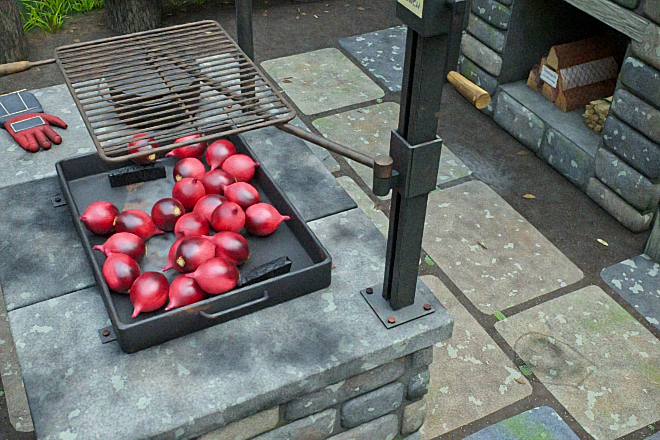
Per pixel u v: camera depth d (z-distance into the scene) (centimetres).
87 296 158.9
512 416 197.3
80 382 141.4
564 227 258.3
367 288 160.8
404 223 141.7
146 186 187.5
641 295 233.1
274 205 181.8
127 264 154.9
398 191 137.8
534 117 286.1
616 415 198.1
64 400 138.2
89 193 184.8
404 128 131.7
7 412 194.9
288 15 386.6
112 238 161.1
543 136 285.7
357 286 162.9
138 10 359.8
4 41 330.3
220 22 378.4
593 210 265.9
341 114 312.3
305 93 325.1
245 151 191.6
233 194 174.8
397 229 149.0
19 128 203.2
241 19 196.9
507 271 240.3
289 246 171.1
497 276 238.4
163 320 145.4
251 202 175.1
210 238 163.5
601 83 292.7
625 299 231.7
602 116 271.7
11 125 204.2
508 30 287.5
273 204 182.2
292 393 145.0
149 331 145.4
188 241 153.3
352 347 149.5
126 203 182.0
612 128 250.7
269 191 182.5
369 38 367.9
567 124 280.7
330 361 146.6
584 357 213.3
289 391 144.2
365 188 273.1
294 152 202.3
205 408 137.4
